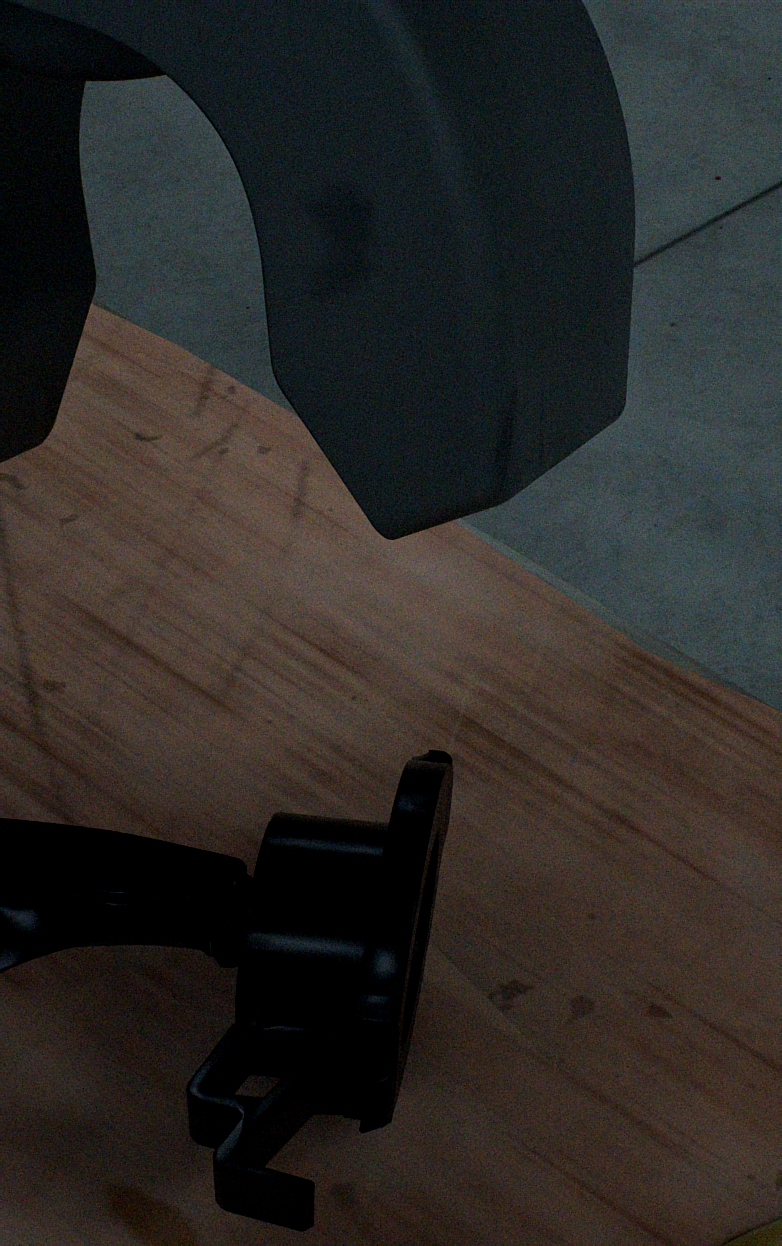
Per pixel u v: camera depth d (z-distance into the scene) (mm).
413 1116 439
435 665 494
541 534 1556
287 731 487
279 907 410
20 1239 430
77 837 428
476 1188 430
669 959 453
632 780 476
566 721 484
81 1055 450
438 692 490
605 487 1574
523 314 356
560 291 371
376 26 335
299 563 510
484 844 470
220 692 494
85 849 430
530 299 358
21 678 499
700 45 1802
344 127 340
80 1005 456
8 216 410
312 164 342
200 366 542
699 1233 423
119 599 508
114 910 422
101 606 507
